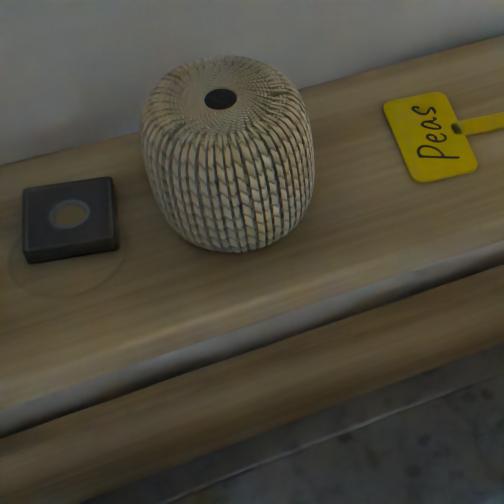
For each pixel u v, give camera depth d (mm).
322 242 485
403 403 788
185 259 475
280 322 737
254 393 723
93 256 475
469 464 757
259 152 432
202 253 478
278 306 470
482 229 496
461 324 777
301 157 453
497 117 543
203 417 717
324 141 529
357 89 556
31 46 489
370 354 752
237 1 518
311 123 537
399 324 739
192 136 429
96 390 704
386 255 481
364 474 749
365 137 532
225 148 427
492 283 756
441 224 495
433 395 794
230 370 699
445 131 534
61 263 472
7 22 476
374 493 740
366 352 747
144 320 453
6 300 457
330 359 733
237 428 747
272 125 436
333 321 765
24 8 474
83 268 470
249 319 468
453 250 498
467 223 496
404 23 576
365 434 770
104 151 518
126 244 480
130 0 493
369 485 744
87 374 447
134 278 467
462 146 527
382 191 508
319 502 734
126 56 515
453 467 755
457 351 805
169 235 484
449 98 554
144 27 507
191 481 742
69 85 514
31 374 434
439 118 541
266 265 475
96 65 511
